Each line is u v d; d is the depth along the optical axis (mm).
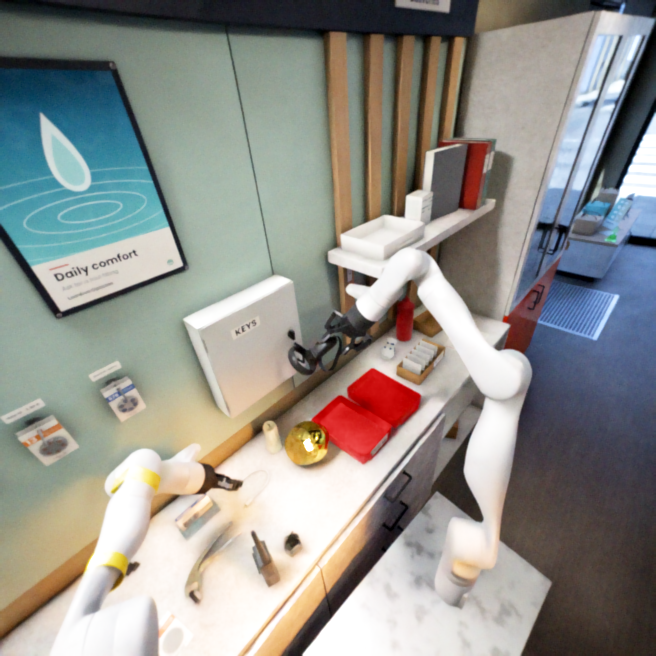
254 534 721
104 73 572
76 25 539
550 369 2702
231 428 1114
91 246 641
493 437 712
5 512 716
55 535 811
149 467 686
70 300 649
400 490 1114
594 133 1903
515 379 634
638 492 1902
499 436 709
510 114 1341
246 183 834
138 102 623
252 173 836
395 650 876
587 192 4464
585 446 2140
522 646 872
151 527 1005
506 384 641
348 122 972
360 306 865
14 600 826
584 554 1677
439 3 1060
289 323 1020
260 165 844
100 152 602
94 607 482
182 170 716
